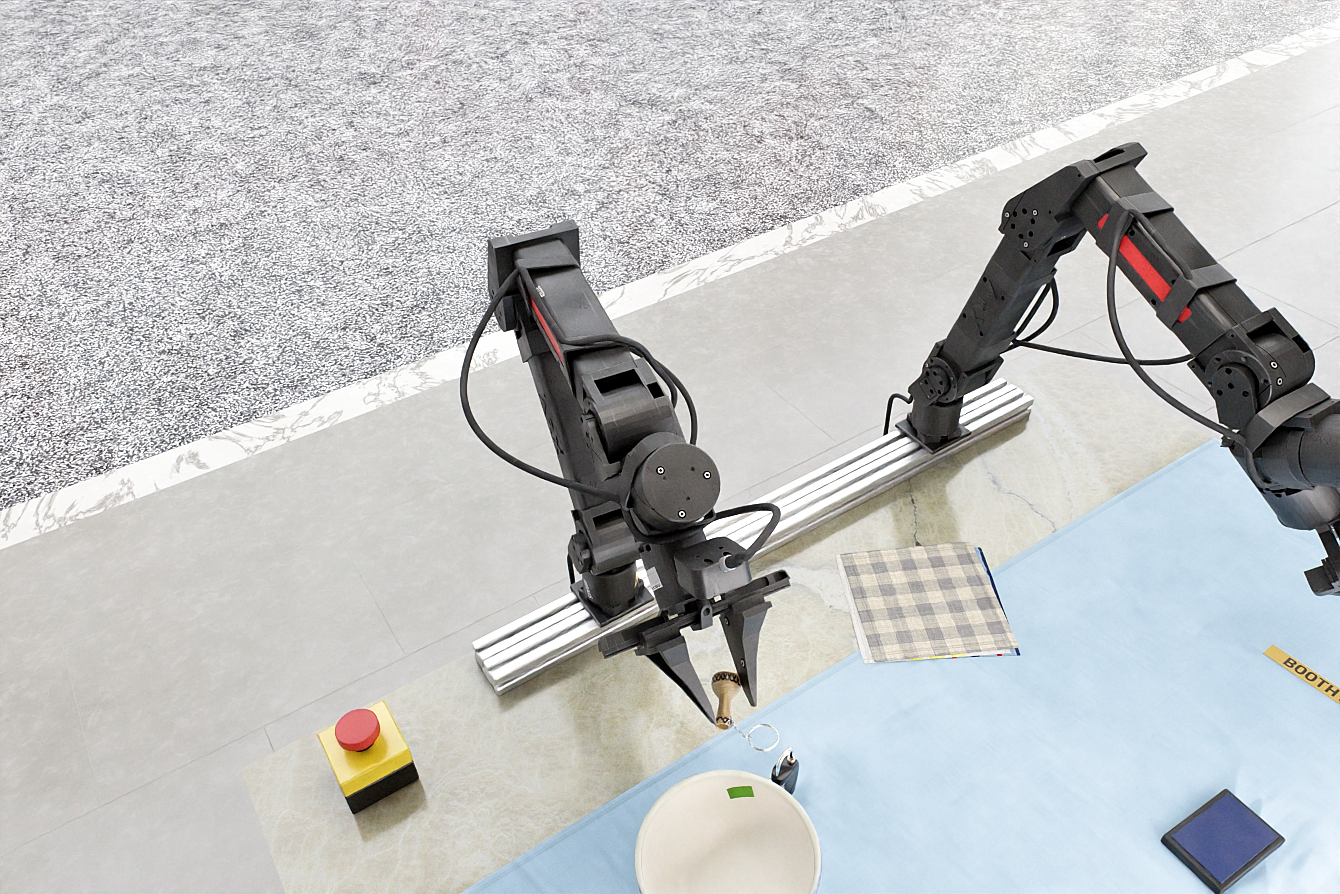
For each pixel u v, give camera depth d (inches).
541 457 103.26
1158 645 43.23
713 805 36.79
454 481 100.89
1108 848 36.62
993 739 40.01
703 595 29.02
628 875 36.28
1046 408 55.31
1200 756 39.28
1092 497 50.05
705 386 111.42
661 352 116.45
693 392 110.67
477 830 37.76
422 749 40.40
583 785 39.00
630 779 39.14
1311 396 34.48
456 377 113.96
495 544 94.22
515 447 104.54
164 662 85.14
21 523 98.20
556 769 39.55
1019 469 51.71
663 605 32.07
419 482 100.93
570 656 43.40
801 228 137.15
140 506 99.45
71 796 76.17
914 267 128.76
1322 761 39.04
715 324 120.43
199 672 84.25
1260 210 136.74
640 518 31.23
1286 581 45.70
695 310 122.80
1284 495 36.05
